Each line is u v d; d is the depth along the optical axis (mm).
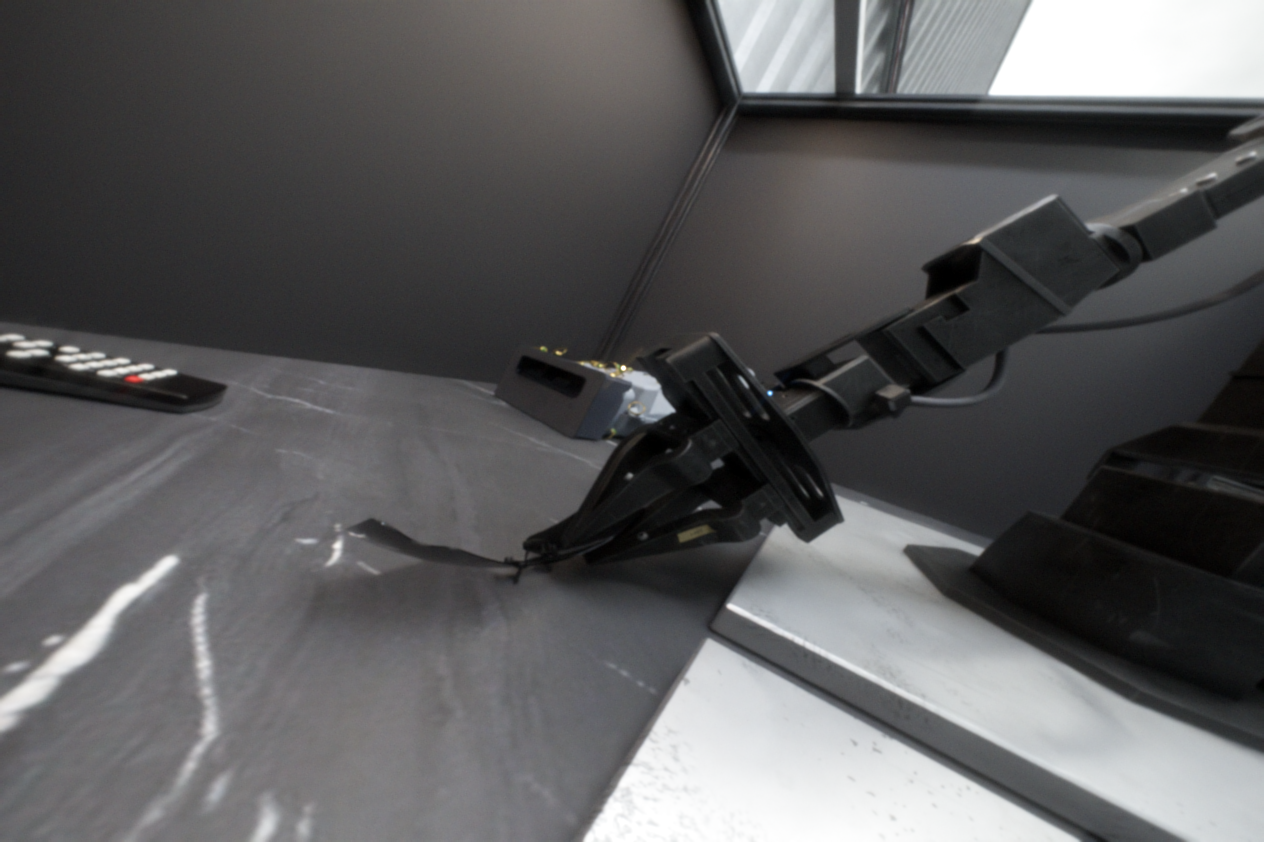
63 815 68
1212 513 240
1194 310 215
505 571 173
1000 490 641
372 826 78
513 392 554
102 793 72
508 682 119
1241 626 211
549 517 239
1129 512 274
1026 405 630
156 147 301
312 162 372
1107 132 600
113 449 176
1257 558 221
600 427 480
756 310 791
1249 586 217
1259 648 210
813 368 215
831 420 204
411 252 481
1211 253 557
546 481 298
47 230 283
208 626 109
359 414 322
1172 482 262
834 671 155
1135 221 194
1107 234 197
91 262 305
